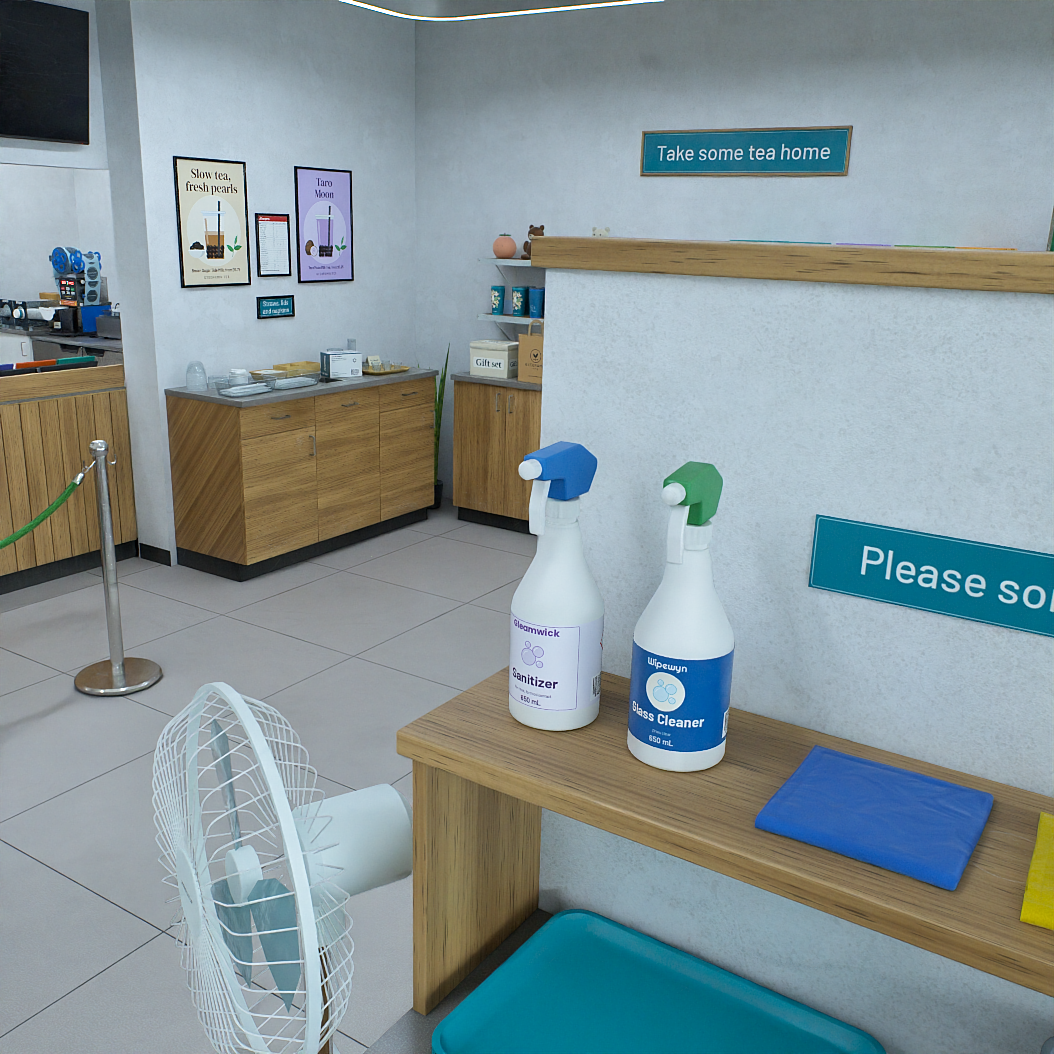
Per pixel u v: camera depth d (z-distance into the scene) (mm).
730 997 1080
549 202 6042
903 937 740
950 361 865
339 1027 2376
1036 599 866
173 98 4974
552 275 1052
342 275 6116
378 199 6272
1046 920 718
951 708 928
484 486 6208
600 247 1003
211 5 5062
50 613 4760
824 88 5089
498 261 6010
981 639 901
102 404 5225
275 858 2992
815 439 942
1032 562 862
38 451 4979
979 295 843
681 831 826
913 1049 1021
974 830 817
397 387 5898
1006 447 856
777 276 916
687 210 5600
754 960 1099
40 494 5027
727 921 1107
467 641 4575
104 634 4541
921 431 890
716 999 1082
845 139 5079
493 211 6261
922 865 769
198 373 5375
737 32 5256
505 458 6079
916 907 741
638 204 5745
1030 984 698
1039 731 891
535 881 1226
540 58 5876
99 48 4878
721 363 975
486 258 6046
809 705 1002
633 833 850
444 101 6280
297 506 5393
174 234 5109
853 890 758
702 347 982
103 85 4918
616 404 1045
